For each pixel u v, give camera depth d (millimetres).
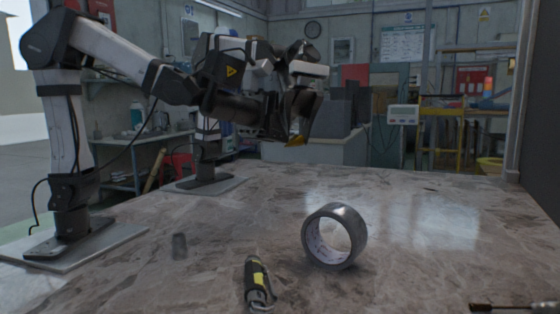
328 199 1012
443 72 5919
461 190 1081
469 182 1169
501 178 1213
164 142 4402
